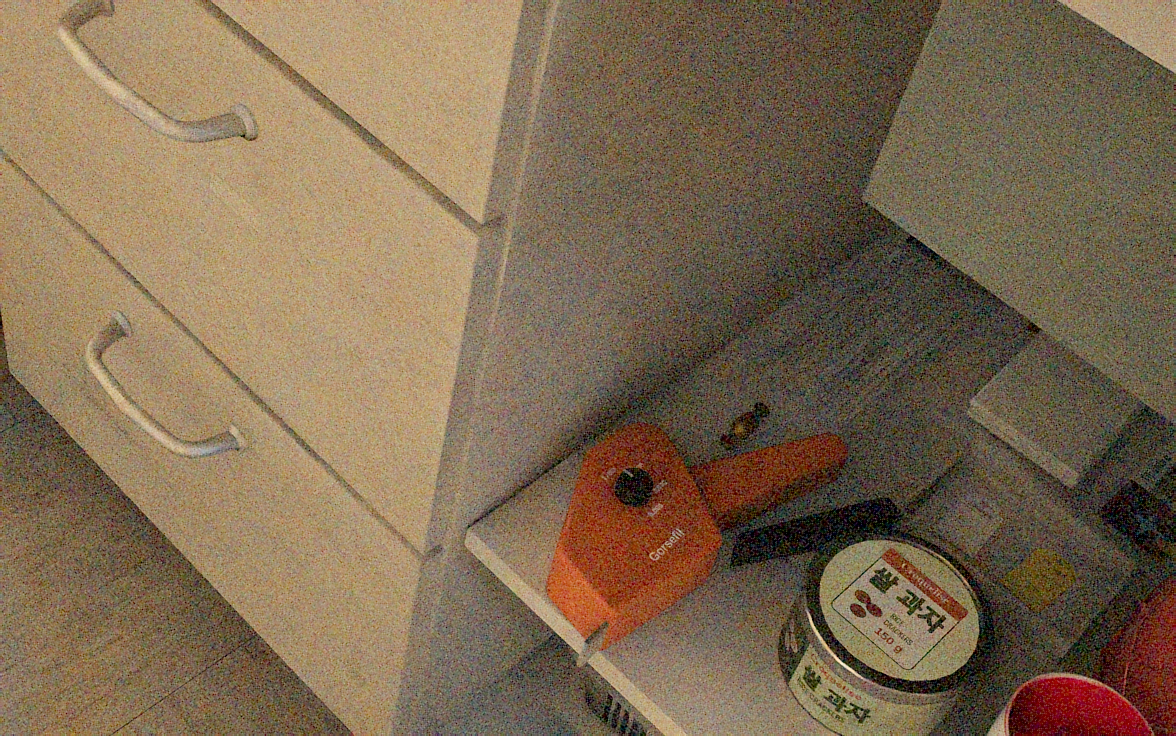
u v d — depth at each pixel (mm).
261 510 1062
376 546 963
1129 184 482
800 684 882
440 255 762
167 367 1062
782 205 989
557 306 835
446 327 789
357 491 946
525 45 656
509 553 929
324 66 757
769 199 966
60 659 1229
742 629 921
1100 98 476
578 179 761
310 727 1227
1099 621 970
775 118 893
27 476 1337
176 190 930
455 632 1040
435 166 730
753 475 953
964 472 1028
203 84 848
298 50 766
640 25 711
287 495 1021
